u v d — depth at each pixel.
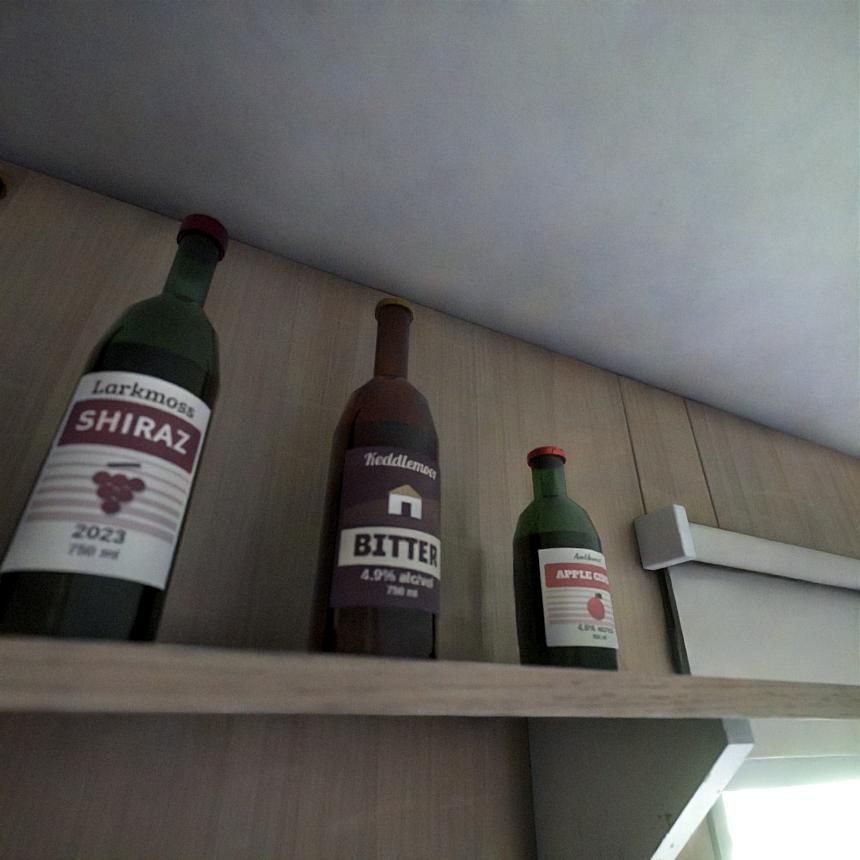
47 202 0.456
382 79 0.398
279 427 0.461
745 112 0.417
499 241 0.534
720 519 0.691
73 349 0.410
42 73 0.396
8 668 0.146
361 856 0.349
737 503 0.725
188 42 0.377
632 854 0.325
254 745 0.350
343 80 0.399
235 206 0.499
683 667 0.544
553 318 0.636
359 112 0.420
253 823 0.331
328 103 0.414
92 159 0.457
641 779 0.331
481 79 0.397
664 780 0.316
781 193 0.481
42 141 0.443
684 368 0.725
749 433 0.824
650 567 0.575
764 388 0.767
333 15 0.361
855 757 0.567
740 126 0.427
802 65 0.387
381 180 0.474
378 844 0.357
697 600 0.574
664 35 0.370
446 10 0.358
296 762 0.356
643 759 0.333
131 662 0.160
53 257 0.436
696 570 0.597
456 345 0.610
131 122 0.428
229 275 0.508
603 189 0.480
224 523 0.404
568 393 0.664
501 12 0.359
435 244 0.538
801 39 0.372
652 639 0.547
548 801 0.399
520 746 0.432
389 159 0.455
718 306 0.615
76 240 0.452
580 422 0.649
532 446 0.593
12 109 0.420
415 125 0.429
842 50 0.378
